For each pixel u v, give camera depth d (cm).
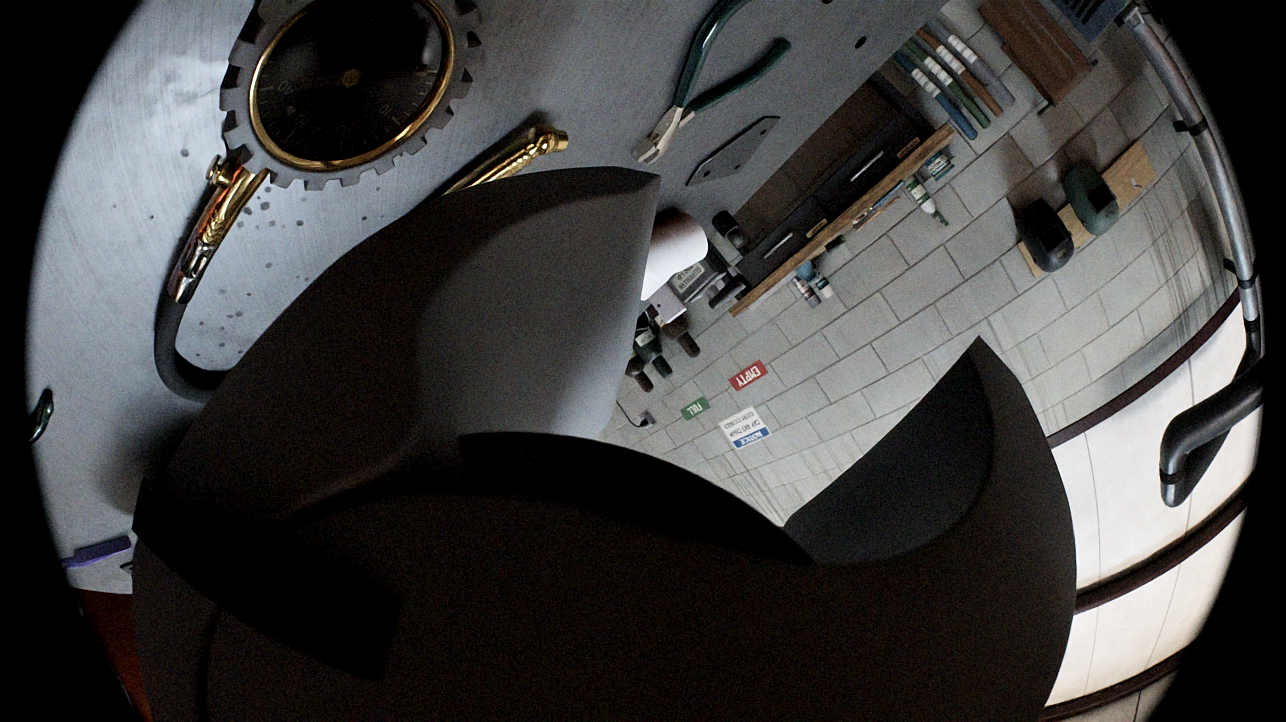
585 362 7.9
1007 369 5.2
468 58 7.3
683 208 34.8
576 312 6.5
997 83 77.4
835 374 197.0
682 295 49.1
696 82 17.0
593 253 6.0
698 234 32.7
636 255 7.8
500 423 5.3
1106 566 89.4
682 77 16.8
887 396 179.5
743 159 31.3
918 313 153.4
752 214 193.3
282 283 11.3
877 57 24.5
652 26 12.6
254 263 9.3
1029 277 107.3
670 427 308.9
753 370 233.6
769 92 23.0
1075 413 102.2
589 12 10.4
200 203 5.5
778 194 178.7
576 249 5.5
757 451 257.0
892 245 150.4
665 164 25.2
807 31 17.4
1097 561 96.7
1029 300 110.5
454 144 12.8
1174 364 46.2
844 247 167.4
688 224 32.5
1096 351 87.8
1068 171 74.6
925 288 146.7
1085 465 107.9
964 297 134.2
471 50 7.1
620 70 14.5
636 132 19.8
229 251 7.8
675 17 12.6
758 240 197.5
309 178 6.9
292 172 6.3
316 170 7.0
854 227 159.8
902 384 171.3
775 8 14.3
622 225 6.2
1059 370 106.2
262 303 11.0
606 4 10.4
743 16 14.2
